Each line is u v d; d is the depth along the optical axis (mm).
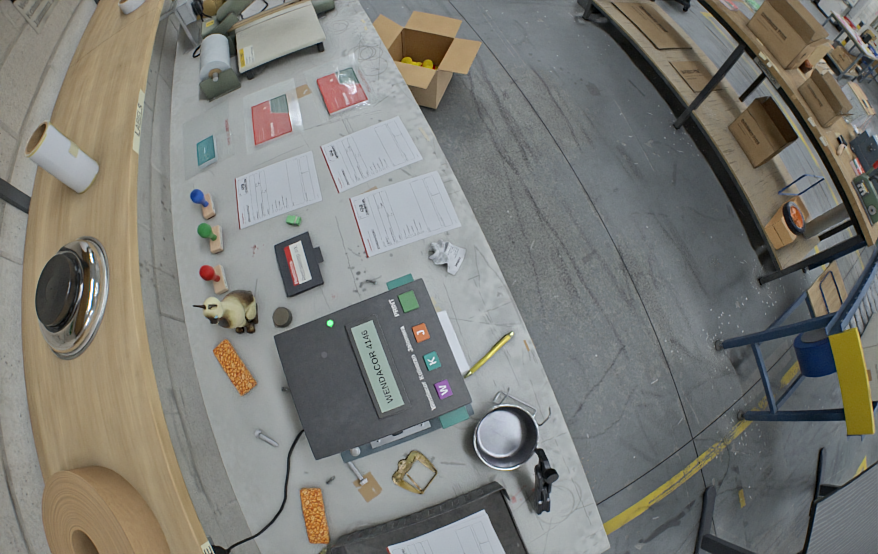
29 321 279
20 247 305
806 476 1308
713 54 2206
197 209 775
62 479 194
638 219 1719
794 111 1025
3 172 269
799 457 1350
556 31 2104
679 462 1398
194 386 720
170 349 676
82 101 373
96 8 476
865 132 797
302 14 891
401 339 527
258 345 695
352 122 836
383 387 504
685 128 1913
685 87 1743
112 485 220
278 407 665
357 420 496
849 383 660
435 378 513
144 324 298
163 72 926
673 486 1365
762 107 1347
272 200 778
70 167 284
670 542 1285
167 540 231
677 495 1353
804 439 1378
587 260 1653
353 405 501
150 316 638
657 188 1774
